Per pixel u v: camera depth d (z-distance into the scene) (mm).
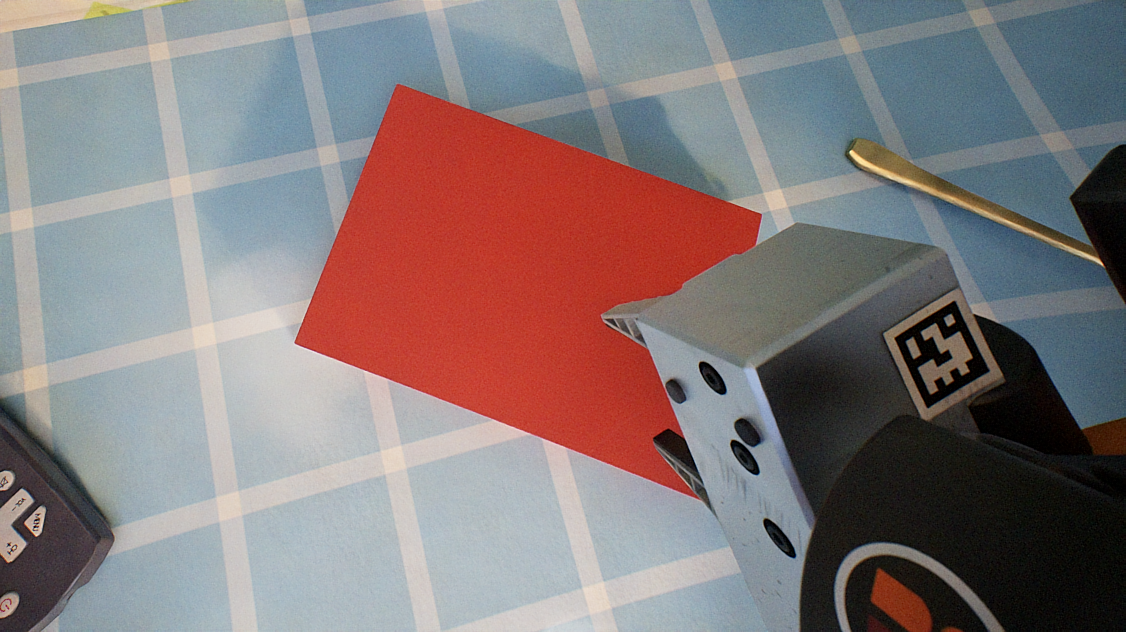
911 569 123
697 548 372
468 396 368
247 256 397
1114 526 116
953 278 175
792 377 164
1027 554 116
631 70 445
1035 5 475
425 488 371
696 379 183
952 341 175
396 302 378
